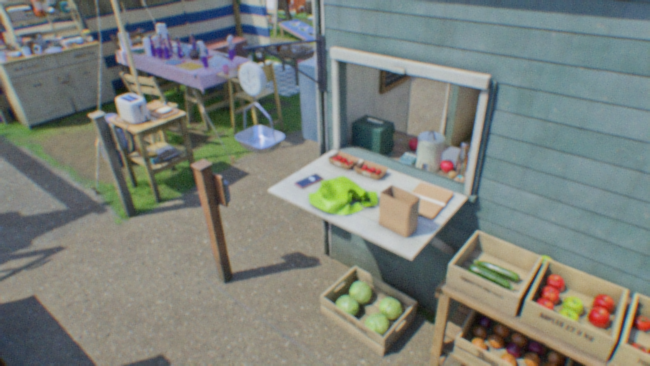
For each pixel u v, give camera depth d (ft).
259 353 8.406
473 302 6.194
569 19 5.276
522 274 6.606
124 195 11.965
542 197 6.472
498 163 6.682
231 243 11.250
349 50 7.424
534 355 6.849
